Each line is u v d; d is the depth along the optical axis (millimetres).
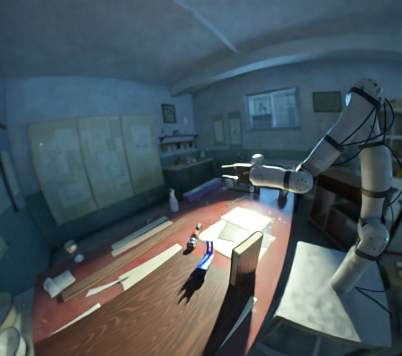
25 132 996
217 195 1373
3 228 491
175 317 331
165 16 839
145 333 266
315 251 497
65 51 813
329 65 1346
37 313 193
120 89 2054
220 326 291
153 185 2939
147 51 1413
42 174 1259
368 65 854
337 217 1264
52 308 249
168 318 326
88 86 1592
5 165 675
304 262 462
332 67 1327
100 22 667
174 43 1345
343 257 395
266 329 344
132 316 320
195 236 748
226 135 3304
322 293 297
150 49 1383
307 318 238
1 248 358
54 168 1399
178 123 3355
